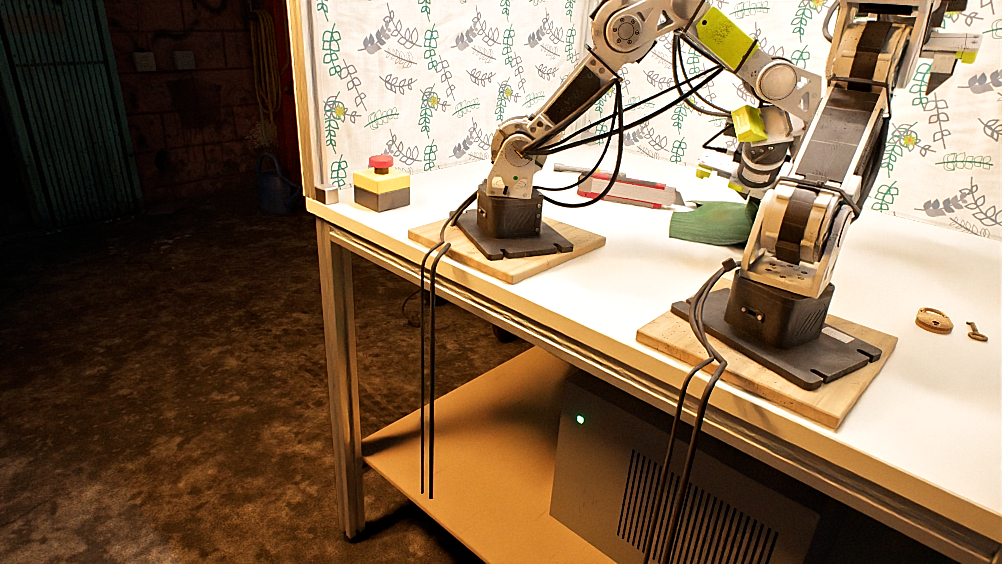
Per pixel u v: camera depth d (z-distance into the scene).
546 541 1.129
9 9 2.522
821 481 0.575
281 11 3.242
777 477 0.861
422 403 0.914
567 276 0.824
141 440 1.650
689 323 0.693
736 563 0.915
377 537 1.405
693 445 0.598
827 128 0.649
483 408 1.475
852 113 0.644
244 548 1.358
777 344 0.633
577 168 1.286
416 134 1.196
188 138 3.298
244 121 3.486
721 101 1.307
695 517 0.943
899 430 0.560
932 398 0.610
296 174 3.618
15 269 2.522
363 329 2.235
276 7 3.216
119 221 3.043
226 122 3.413
